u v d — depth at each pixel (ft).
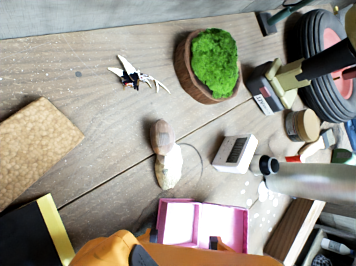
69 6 0.701
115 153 0.858
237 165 0.986
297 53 1.770
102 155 0.827
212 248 0.756
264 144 1.473
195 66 1.004
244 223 0.938
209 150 1.162
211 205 0.924
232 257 0.619
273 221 1.392
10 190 0.572
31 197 0.679
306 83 1.220
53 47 0.787
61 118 0.672
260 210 1.333
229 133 1.280
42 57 0.760
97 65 0.873
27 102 0.713
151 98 0.998
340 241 6.512
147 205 0.903
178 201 0.960
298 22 1.891
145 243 0.654
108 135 0.853
